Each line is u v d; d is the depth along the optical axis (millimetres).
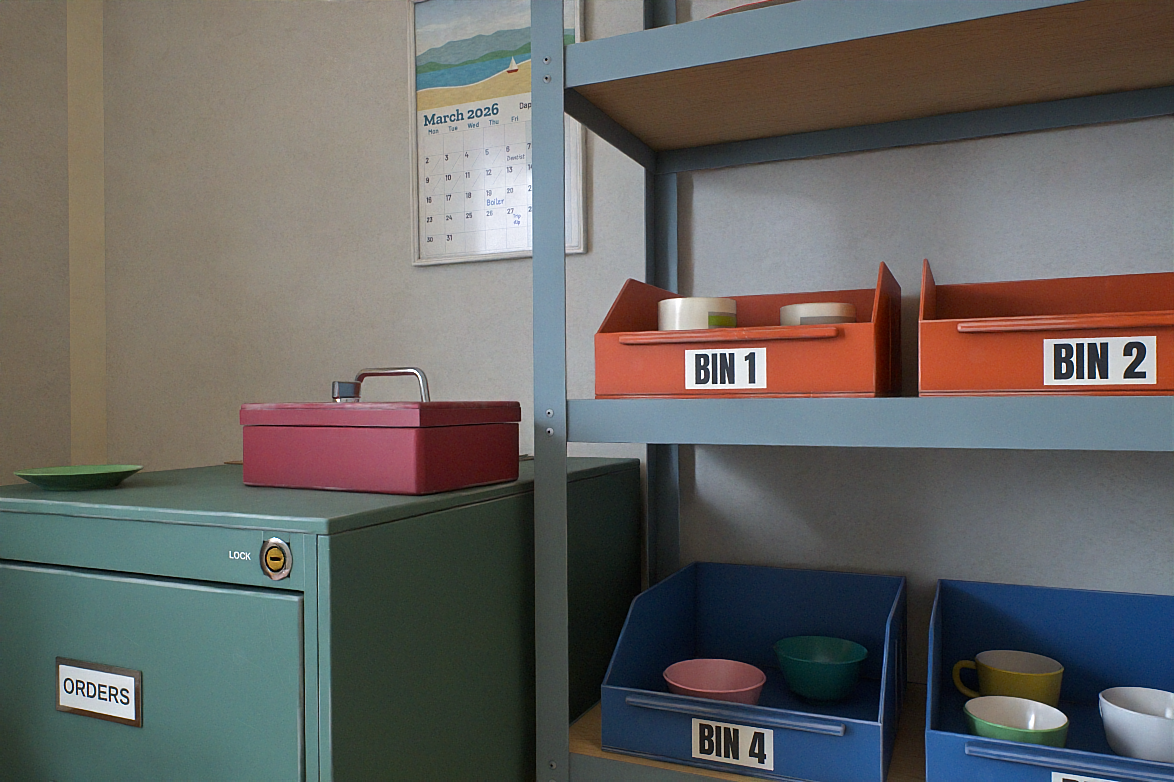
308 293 1419
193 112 1521
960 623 983
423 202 1316
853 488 1072
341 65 1389
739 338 762
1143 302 909
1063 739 721
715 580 1099
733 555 1134
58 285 1533
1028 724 779
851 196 1070
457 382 1304
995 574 1008
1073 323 656
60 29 1539
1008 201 999
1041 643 950
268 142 1452
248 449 821
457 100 1287
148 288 1570
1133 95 926
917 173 1039
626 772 802
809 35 730
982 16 676
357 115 1376
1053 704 863
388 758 657
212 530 645
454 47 1286
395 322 1349
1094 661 929
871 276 1061
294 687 610
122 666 681
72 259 1557
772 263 1110
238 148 1479
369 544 638
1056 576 982
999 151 1003
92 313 1592
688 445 1158
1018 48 812
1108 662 924
